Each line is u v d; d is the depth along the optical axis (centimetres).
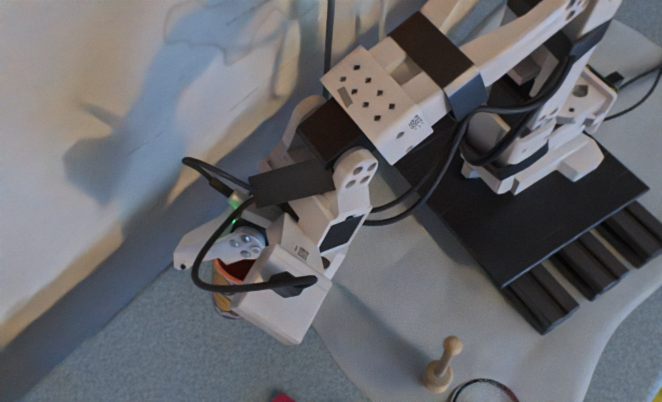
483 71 30.7
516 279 49.7
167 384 49.9
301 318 29.2
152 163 58.7
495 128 43.8
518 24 30.4
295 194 33.3
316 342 51.0
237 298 28.7
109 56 46.8
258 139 71.4
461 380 49.1
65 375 50.6
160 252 69.9
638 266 52.4
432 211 56.4
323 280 30.1
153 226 65.5
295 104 73.2
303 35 65.5
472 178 53.7
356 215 33.6
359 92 31.1
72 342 67.3
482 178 49.7
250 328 51.8
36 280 56.2
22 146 45.7
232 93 61.9
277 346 51.0
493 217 51.8
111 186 56.2
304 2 62.1
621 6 67.5
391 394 48.7
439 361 47.3
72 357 51.3
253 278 28.7
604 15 33.6
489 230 51.3
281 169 33.5
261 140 72.1
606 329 50.6
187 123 59.2
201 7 51.2
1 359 59.5
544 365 49.4
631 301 51.7
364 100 30.9
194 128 60.5
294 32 63.9
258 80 64.1
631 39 65.2
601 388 48.5
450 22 32.4
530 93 39.5
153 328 52.1
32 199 49.7
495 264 49.8
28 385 65.8
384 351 50.4
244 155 71.2
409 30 32.0
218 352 50.9
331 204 32.4
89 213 56.1
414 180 53.8
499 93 42.0
